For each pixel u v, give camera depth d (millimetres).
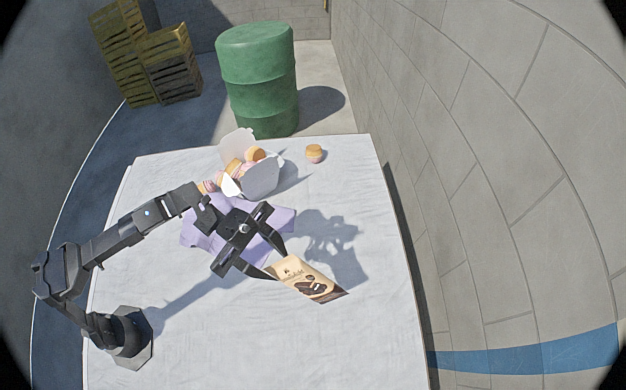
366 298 593
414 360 486
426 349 790
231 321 557
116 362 431
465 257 603
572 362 169
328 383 467
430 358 742
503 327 397
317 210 751
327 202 767
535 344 281
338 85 2516
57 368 747
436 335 728
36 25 800
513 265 401
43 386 570
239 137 714
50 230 1422
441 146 728
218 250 668
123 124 2336
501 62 382
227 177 719
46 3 789
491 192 491
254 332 543
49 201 1441
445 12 537
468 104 547
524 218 376
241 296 598
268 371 484
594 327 151
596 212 193
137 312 536
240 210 314
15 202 971
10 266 807
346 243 686
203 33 3048
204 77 2791
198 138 2072
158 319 541
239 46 1274
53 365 746
